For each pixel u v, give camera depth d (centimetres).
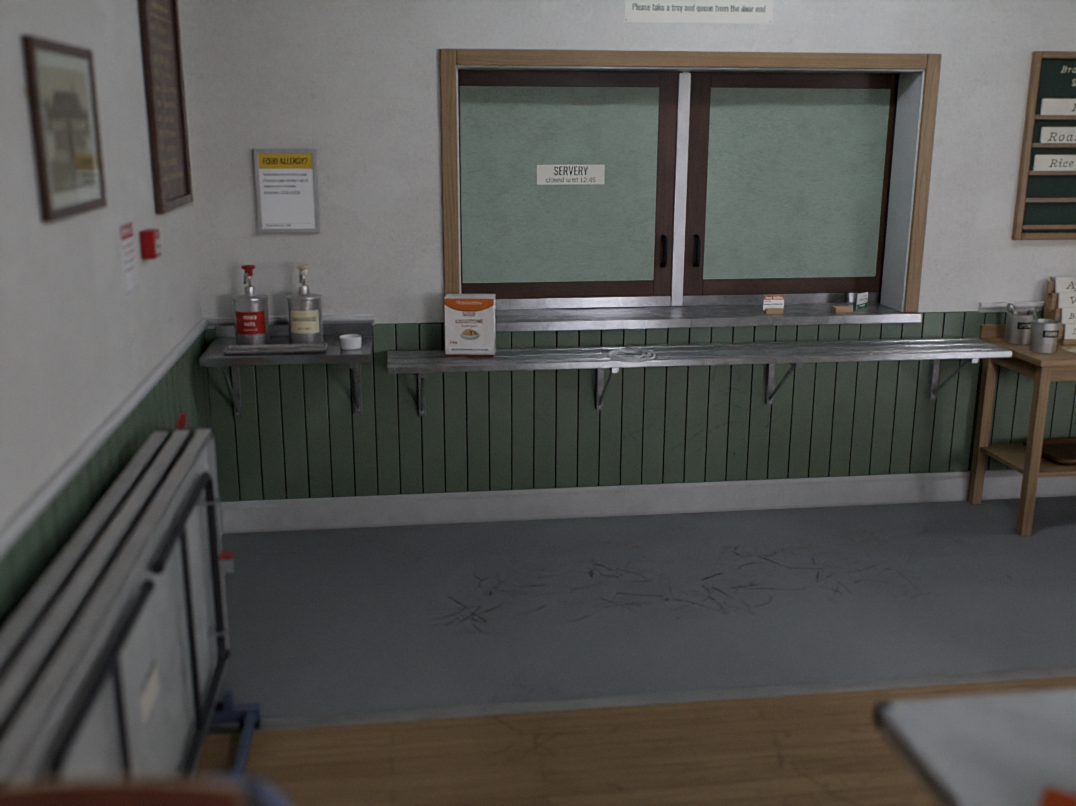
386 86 428.6
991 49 456.6
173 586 271.4
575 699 330.3
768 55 443.4
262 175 429.7
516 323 453.2
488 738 309.7
